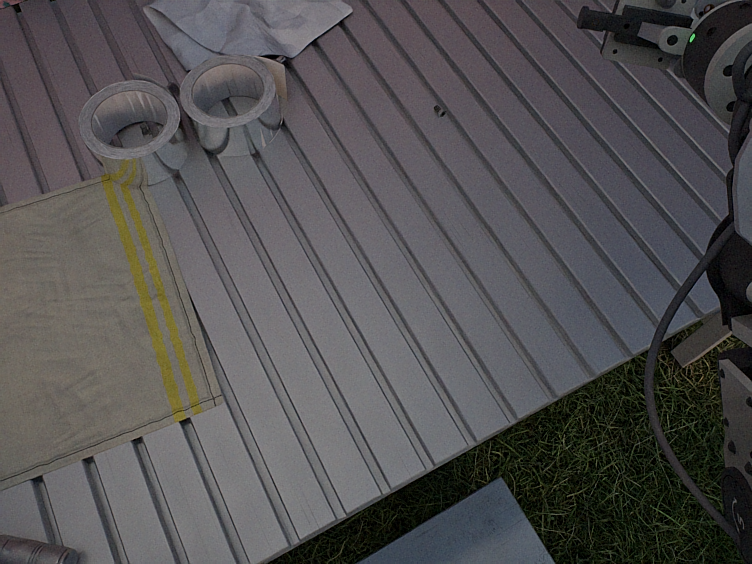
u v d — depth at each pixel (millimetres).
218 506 568
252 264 661
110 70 778
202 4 791
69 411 592
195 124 689
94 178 707
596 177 711
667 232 680
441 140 733
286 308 641
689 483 365
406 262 663
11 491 561
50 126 740
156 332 627
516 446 1333
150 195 697
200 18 784
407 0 834
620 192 703
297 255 666
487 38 804
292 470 570
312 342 637
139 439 594
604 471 1296
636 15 381
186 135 713
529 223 697
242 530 548
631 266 662
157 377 607
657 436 367
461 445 580
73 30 808
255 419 590
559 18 820
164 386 603
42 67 796
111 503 557
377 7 828
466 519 824
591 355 619
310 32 799
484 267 661
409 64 800
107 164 671
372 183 707
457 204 695
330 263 662
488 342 624
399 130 739
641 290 650
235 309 639
